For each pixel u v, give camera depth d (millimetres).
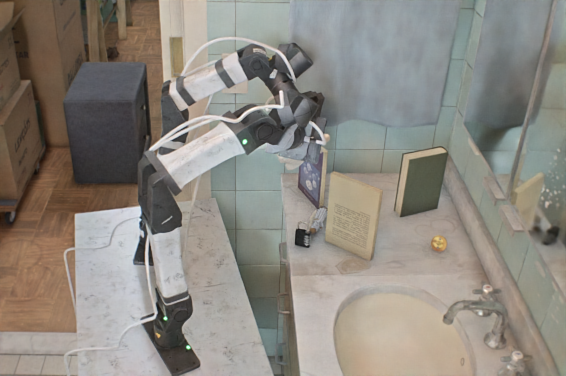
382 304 1645
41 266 2884
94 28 4142
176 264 1354
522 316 1426
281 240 2199
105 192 3398
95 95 3216
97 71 3463
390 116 1862
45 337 2522
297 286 1592
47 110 3638
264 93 1899
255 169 2039
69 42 3645
